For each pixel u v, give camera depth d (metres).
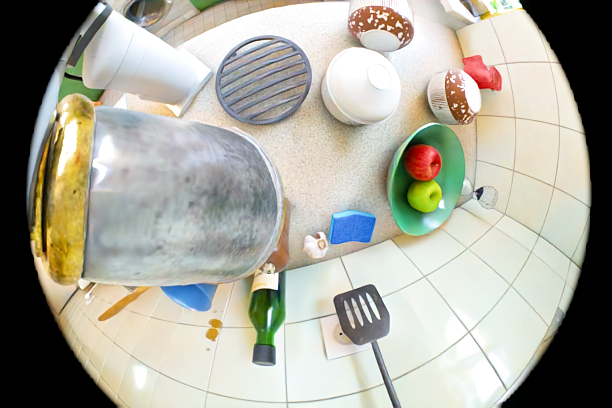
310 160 0.306
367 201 0.350
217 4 0.618
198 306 0.225
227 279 0.073
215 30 0.188
